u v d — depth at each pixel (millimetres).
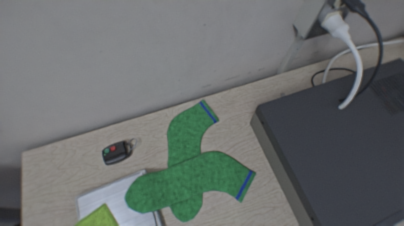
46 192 391
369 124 397
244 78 532
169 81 427
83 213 359
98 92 377
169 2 281
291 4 370
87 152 428
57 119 398
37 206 380
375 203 334
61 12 242
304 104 407
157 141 448
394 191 344
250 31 390
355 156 366
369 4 460
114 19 272
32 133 406
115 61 332
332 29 363
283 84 537
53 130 422
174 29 322
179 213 384
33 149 424
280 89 529
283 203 410
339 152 368
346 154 367
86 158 423
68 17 249
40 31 251
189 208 389
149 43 327
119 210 365
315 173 348
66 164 415
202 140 456
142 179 383
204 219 389
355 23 506
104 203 366
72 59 300
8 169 482
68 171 410
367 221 321
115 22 276
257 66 506
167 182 399
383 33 613
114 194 375
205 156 432
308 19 376
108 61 327
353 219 321
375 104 418
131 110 465
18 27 238
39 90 324
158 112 478
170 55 366
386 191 343
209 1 303
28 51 266
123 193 377
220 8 320
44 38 260
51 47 273
